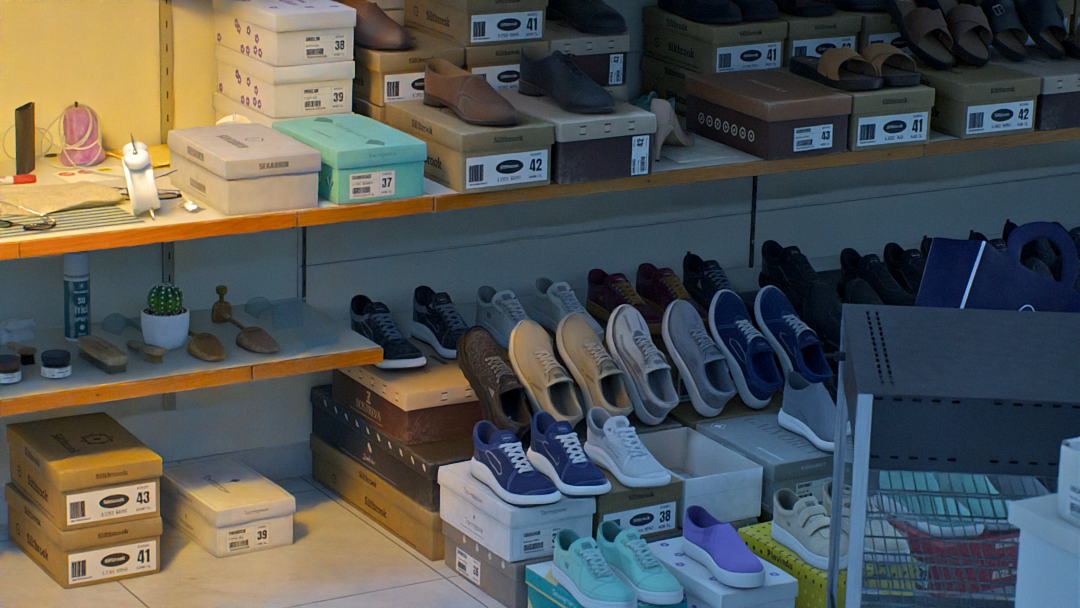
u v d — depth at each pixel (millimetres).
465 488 5660
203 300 6108
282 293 6202
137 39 5878
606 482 5589
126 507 5659
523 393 5856
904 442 4818
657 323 6277
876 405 4803
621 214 6599
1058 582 3988
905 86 6152
